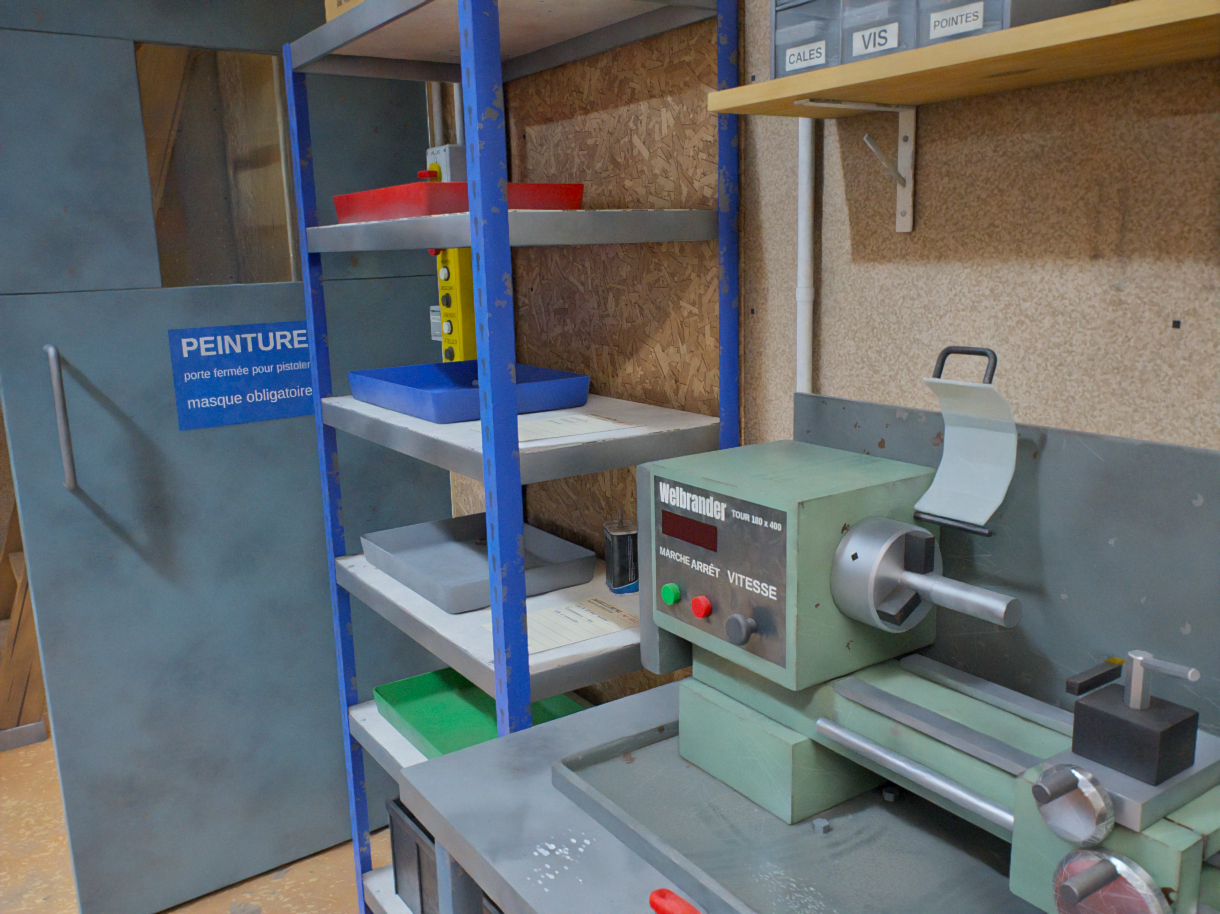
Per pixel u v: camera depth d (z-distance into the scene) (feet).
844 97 3.556
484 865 3.256
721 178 4.630
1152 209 3.189
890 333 4.115
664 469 3.500
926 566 2.967
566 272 6.076
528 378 5.994
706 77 4.816
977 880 2.998
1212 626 2.744
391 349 7.490
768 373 4.743
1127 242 3.268
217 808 7.219
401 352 7.540
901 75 3.109
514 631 4.393
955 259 3.812
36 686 9.652
